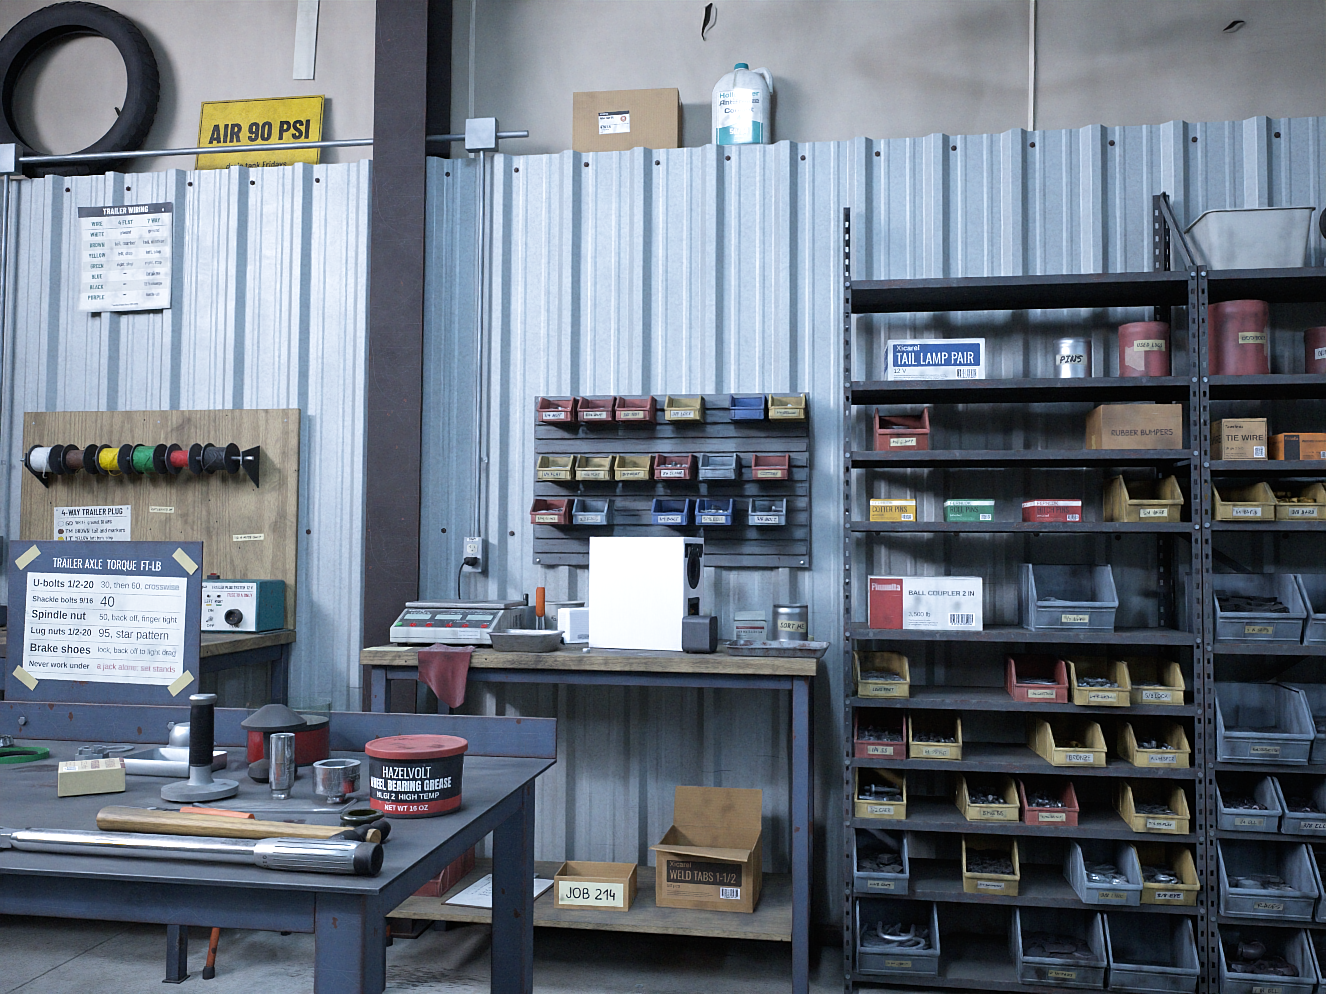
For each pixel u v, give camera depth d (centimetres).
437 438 361.2
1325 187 324.2
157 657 177.8
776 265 346.4
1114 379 293.8
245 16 394.5
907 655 336.3
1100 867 302.7
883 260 342.5
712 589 343.3
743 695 343.3
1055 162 336.3
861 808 300.0
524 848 159.7
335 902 106.2
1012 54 354.1
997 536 333.9
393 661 294.2
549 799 351.1
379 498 345.4
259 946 329.2
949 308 332.4
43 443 378.6
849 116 361.1
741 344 348.4
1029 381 297.1
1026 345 333.8
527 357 358.8
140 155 378.0
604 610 306.0
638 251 352.0
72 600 180.6
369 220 367.1
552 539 351.0
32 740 179.5
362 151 386.5
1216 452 296.6
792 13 364.7
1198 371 291.5
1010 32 354.5
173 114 397.8
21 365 386.8
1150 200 331.3
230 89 394.5
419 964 315.9
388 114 350.9
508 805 153.1
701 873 298.1
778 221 346.2
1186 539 320.2
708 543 343.3
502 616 310.8
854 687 321.2
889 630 299.7
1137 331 297.2
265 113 388.9
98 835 112.6
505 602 320.8
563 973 310.0
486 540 356.9
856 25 361.5
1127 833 288.1
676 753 345.7
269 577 363.7
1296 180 325.5
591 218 357.5
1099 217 330.9
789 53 364.4
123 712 177.8
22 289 388.1
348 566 364.9
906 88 358.6
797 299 346.2
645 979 306.1
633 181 353.8
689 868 298.7
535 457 353.0
